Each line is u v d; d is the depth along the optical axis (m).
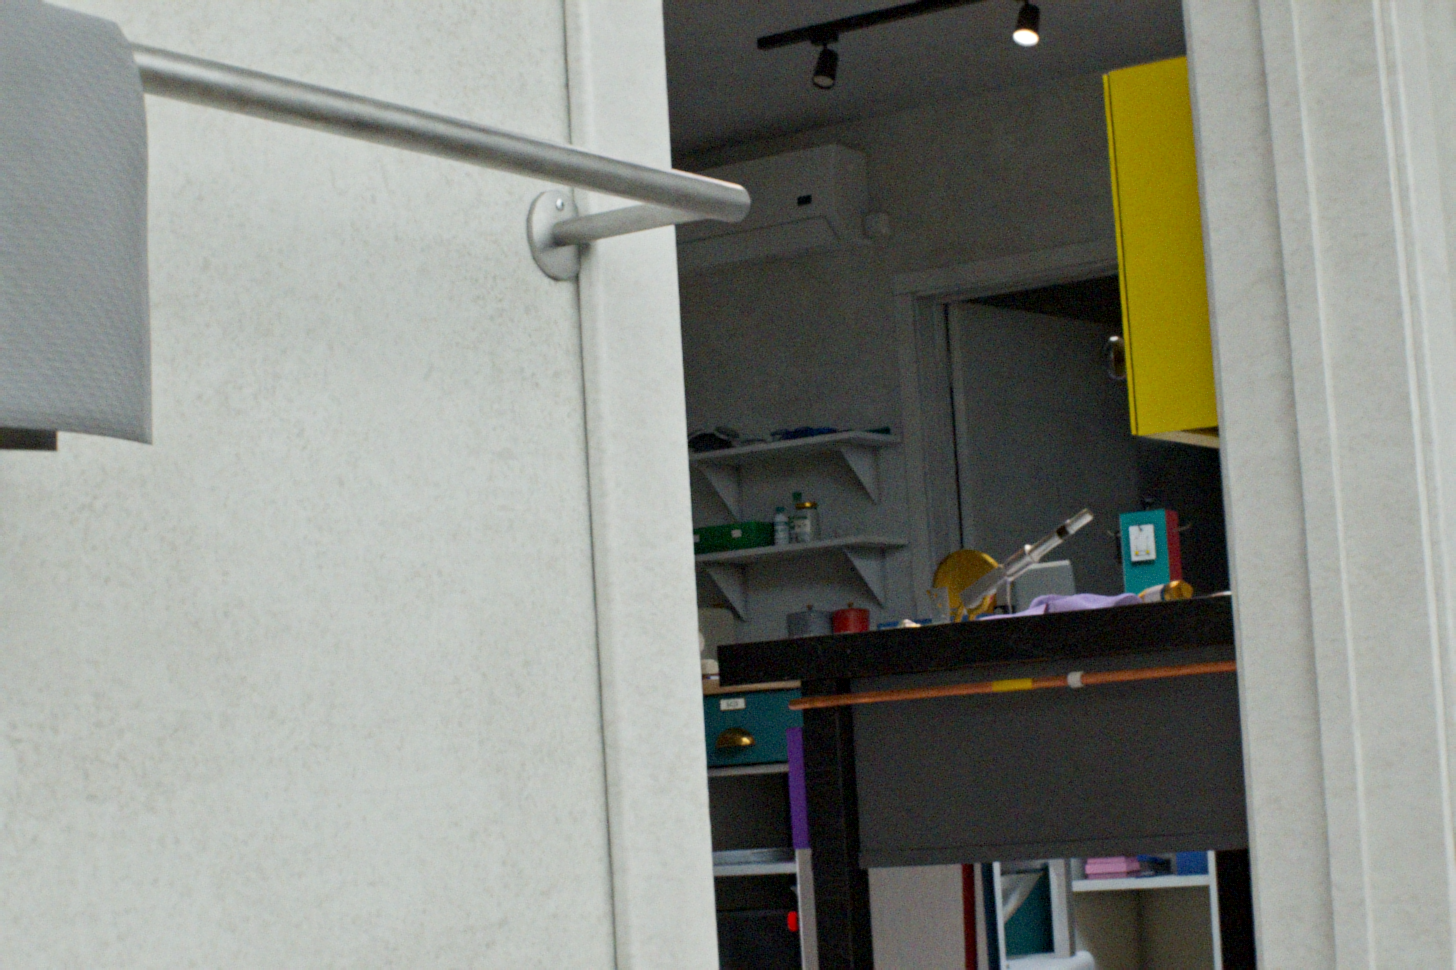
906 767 2.724
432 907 1.164
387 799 1.149
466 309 1.225
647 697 1.278
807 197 8.544
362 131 1.037
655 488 1.300
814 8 7.429
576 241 1.271
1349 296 2.147
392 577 1.167
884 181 8.641
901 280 8.573
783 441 8.490
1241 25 2.209
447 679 1.188
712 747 6.397
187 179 1.094
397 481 1.176
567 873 1.238
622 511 1.278
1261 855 2.161
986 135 8.452
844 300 8.697
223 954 1.064
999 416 8.748
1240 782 2.531
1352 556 2.135
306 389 1.137
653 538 1.295
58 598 1.017
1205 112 2.223
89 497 1.035
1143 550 6.057
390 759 1.153
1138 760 2.588
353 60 1.182
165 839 1.047
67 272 0.880
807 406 8.749
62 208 0.882
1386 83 2.147
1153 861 5.948
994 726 2.673
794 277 8.802
